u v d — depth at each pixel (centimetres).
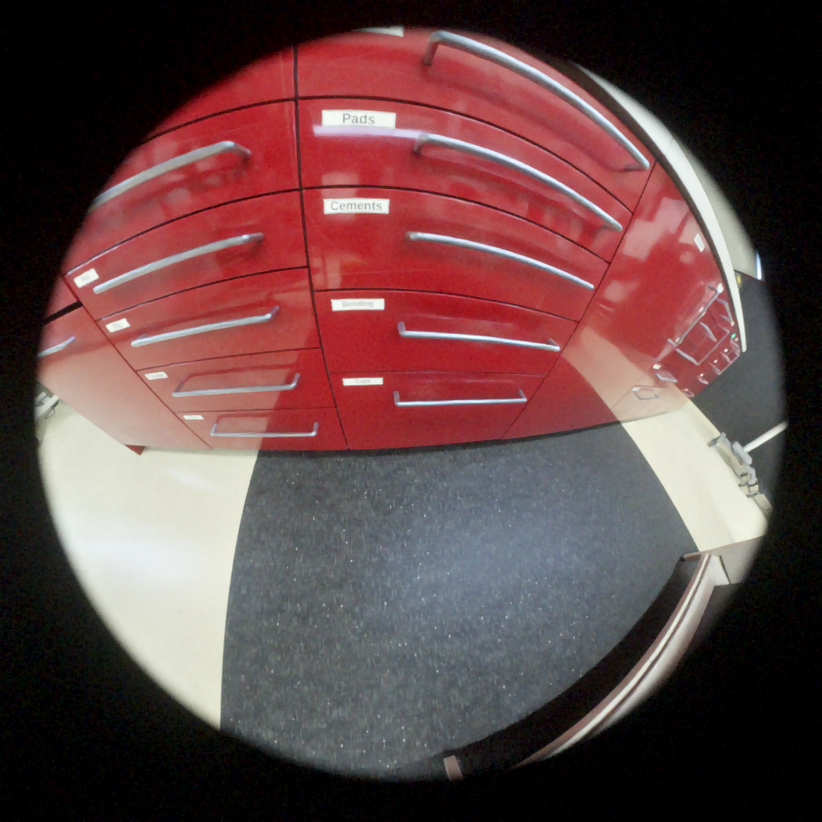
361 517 52.3
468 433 56.9
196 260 14.9
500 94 7.1
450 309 28.0
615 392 54.3
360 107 8.1
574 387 47.6
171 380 26.5
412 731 14.9
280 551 41.3
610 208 14.8
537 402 50.2
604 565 41.1
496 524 53.6
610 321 30.8
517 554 46.9
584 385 47.6
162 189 7.4
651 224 14.7
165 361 23.2
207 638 20.0
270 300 22.3
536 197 15.6
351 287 23.6
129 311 14.6
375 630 31.9
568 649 25.7
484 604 37.4
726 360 54.1
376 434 50.7
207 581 29.5
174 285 15.7
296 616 30.9
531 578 41.6
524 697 18.9
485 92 7.1
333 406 40.7
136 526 29.8
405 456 67.9
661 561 37.1
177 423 35.8
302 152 10.4
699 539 38.4
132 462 42.3
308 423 43.8
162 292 15.5
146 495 37.4
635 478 65.3
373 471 62.8
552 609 34.5
